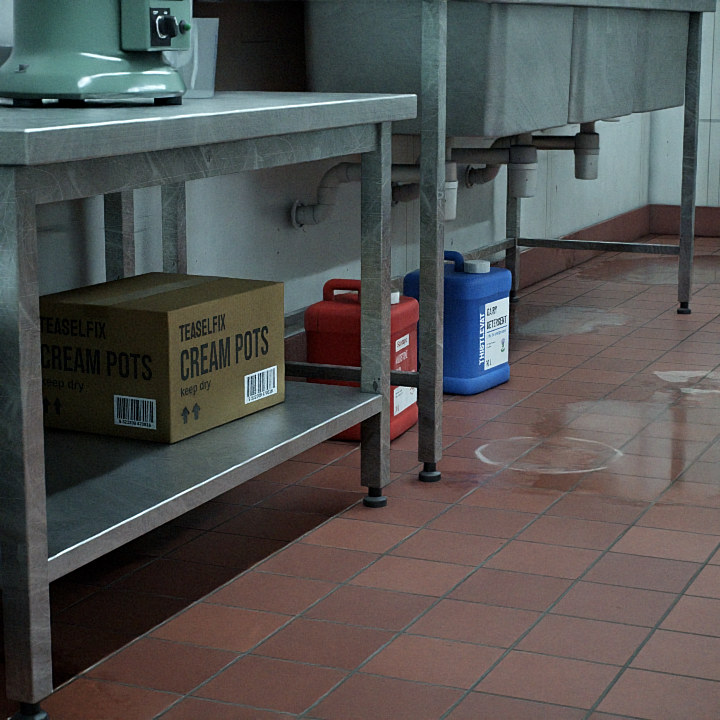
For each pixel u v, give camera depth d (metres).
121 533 2.109
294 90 3.778
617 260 6.023
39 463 1.930
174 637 2.277
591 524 2.801
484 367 3.815
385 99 2.682
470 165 4.790
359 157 4.136
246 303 2.661
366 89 3.414
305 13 3.442
